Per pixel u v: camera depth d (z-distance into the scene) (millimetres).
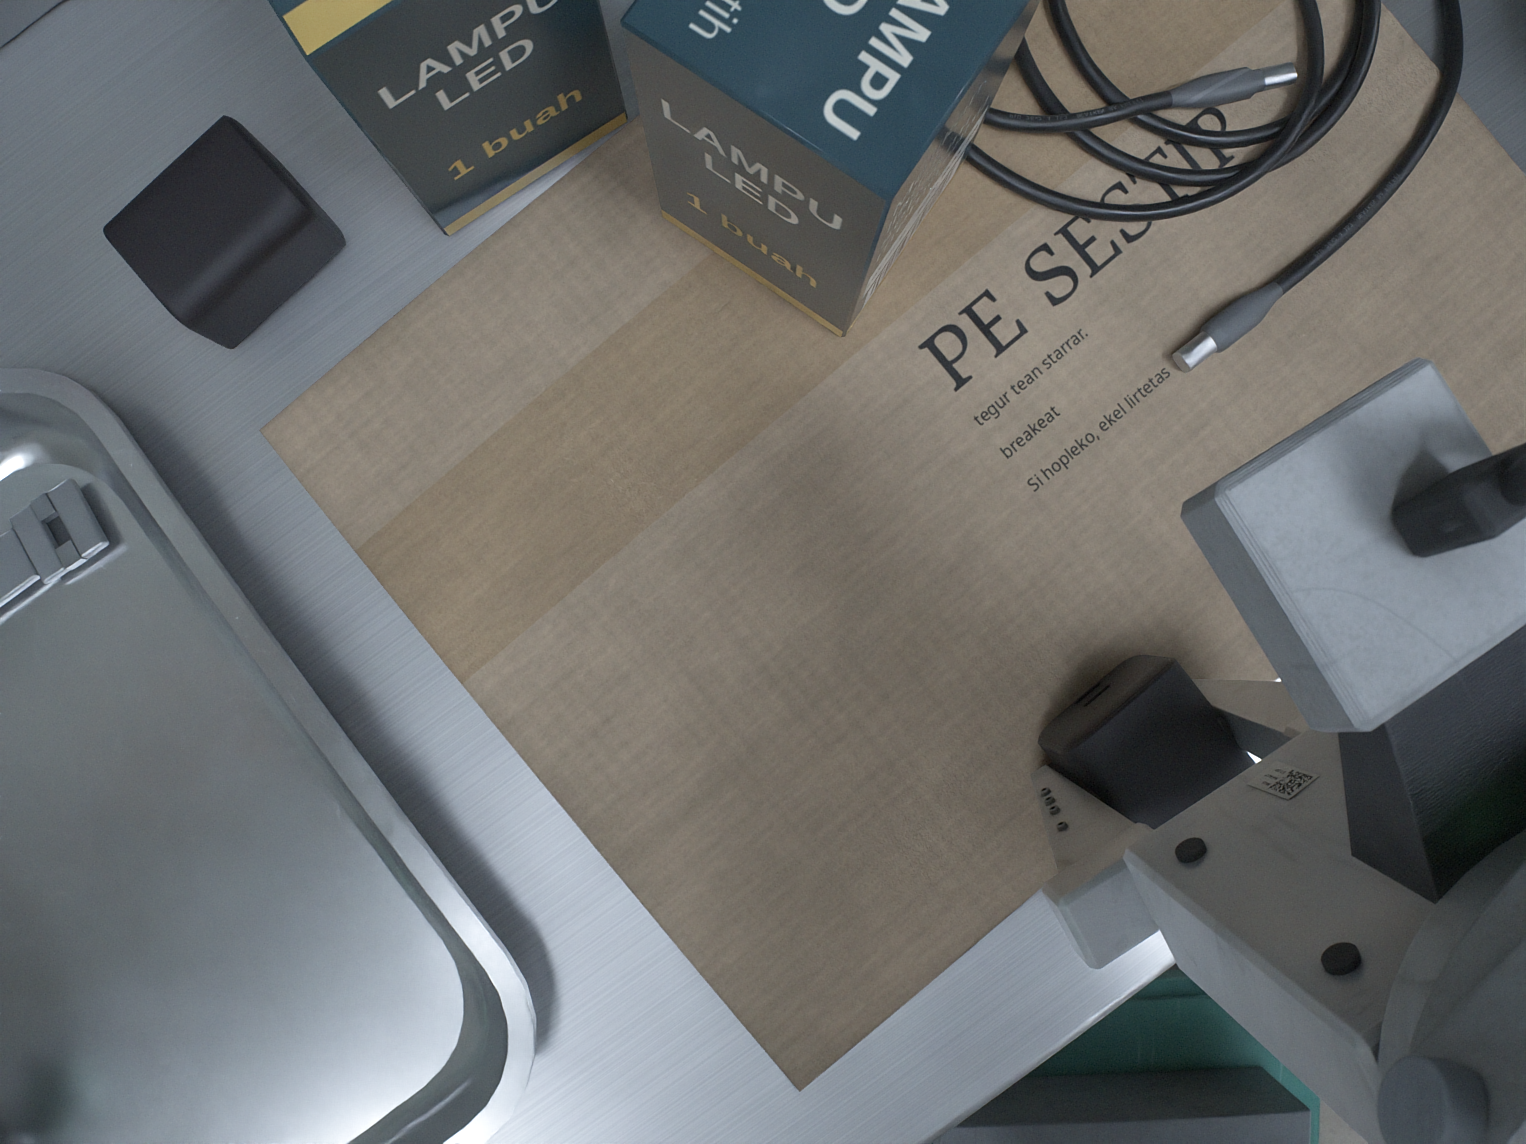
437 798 338
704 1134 335
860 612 336
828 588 337
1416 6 348
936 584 337
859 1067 336
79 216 342
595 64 301
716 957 333
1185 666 337
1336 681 147
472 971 334
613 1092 335
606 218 339
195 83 344
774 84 224
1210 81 334
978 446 338
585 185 340
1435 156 343
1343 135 343
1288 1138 930
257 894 335
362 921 335
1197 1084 996
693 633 336
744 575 336
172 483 340
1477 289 342
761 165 249
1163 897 232
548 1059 335
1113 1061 1031
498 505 336
